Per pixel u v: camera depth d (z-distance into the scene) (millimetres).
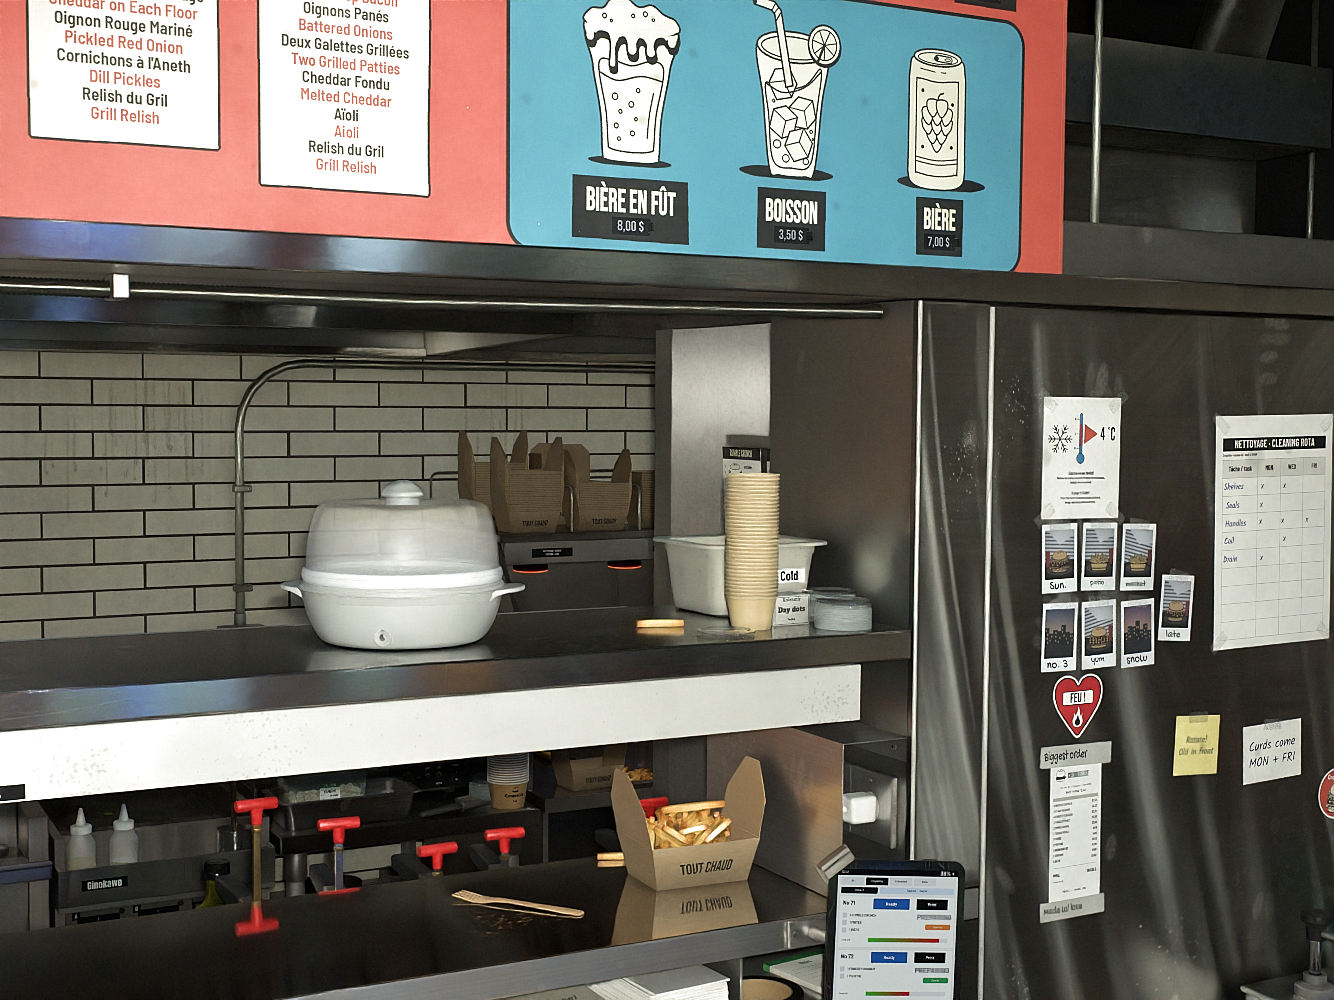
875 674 2026
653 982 1845
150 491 4285
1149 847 2137
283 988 1645
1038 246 2017
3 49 1471
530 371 4734
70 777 1520
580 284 1765
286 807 3689
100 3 1507
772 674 1862
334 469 4509
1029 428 2012
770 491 1915
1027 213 2007
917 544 1937
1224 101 4119
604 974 1777
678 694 1808
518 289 1850
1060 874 2070
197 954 1744
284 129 1589
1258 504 2195
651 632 1901
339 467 4512
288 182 1593
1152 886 2143
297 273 1642
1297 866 2264
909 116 1921
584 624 1965
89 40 1504
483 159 1683
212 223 1562
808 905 1930
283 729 1609
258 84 1576
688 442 2615
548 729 1738
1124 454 2084
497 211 1693
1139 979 2140
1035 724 2040
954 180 1955
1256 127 4174
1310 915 2150
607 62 1741
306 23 1594
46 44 1487
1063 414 2035
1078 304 2030
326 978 1674
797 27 1846
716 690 1830
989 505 1984
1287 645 2234
